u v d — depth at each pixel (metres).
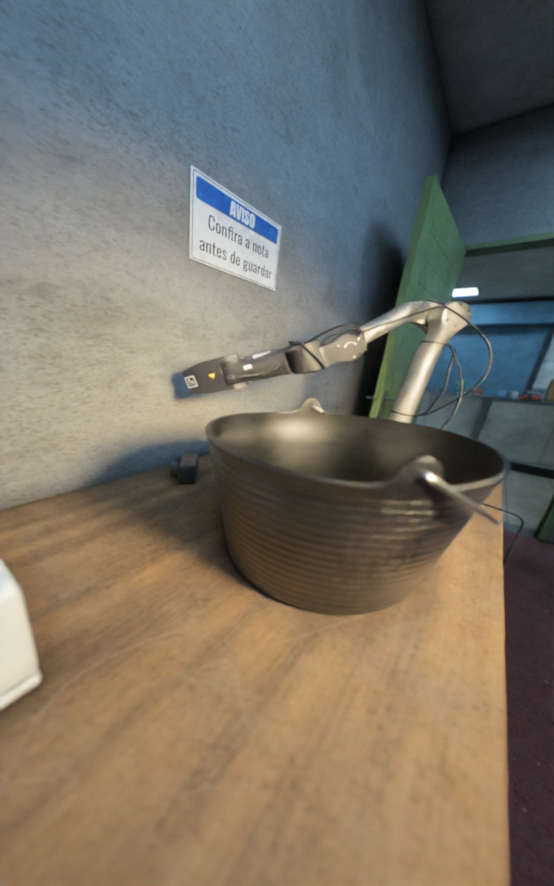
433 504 0.224
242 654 0.266
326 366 0.539
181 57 0.500
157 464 0.707
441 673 0.259
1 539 0.404
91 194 0.460
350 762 0.197
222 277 0.696
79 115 0.423
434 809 0.178
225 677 0.245
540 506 2.203
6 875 0.147
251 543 0.303
